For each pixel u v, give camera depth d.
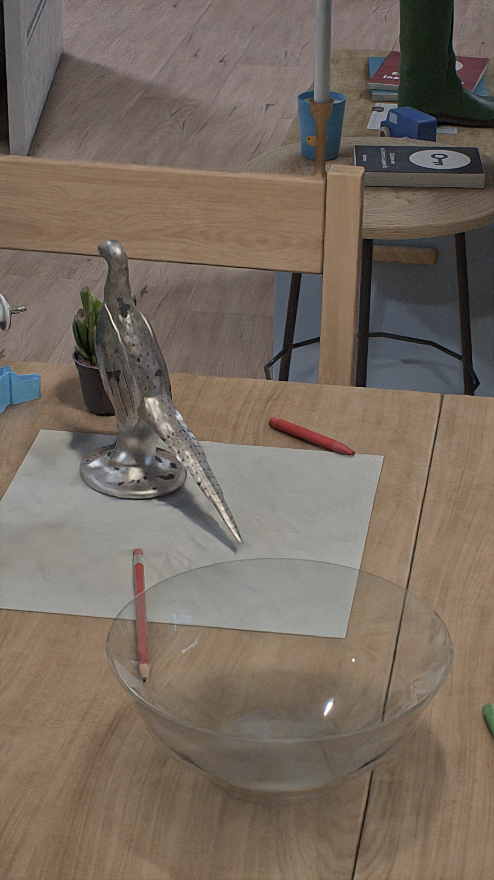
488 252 3.270
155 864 1.156
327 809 1.205
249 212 1.849
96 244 1.889
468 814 1.201
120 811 1.201
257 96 5.198
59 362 3.653
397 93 3.613
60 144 4.818
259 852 1.167
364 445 1.652
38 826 1.187
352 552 1.488
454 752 1.259
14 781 1.228
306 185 1.830
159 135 4.889
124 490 1.560
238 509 1.548
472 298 3.309
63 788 1.222
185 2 6.101
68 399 1.728
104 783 1.227
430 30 3.386
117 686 1.324
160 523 1.526
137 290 3.973
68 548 1.490
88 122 4.981
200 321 3.833
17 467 1.611
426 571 1.465
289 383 1.762
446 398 1.737
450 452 1.642
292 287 3.159
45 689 1.320
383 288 3.327
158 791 1.220
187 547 1.492
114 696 1.313
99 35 5.741
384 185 2.946
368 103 3.603
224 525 1.524
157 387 1.552
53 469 1.606
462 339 3.155
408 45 3.400
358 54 3.903
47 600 1.422
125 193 1.866
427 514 1.545
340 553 1.486
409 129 3.329
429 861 1.161
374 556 1.485
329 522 1.530
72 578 1.450
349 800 1.213
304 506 1.553
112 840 1.176
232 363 3.655
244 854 1.165
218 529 1.518
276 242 1.853
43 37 5.047
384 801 1.213
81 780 1.229
